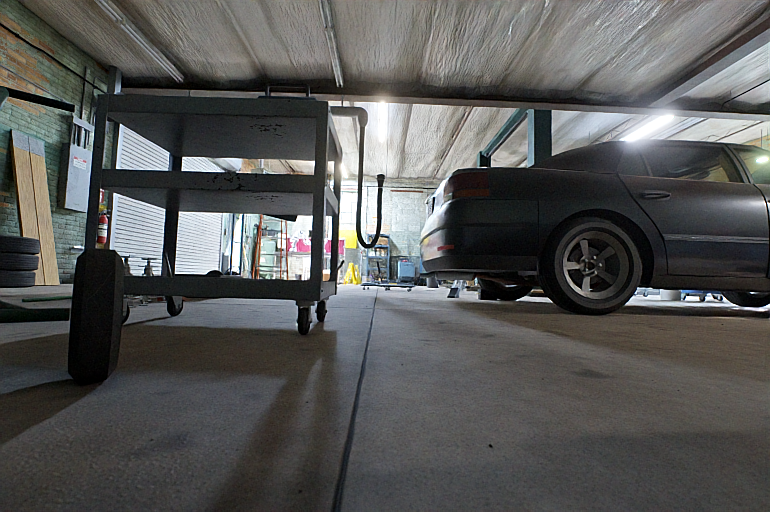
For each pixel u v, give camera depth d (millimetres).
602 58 4528
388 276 11497
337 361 868
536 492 346
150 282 1201
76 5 3836
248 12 3973
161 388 621
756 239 2366
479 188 2446
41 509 294
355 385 679
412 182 12152
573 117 7467
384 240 12019
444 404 589
